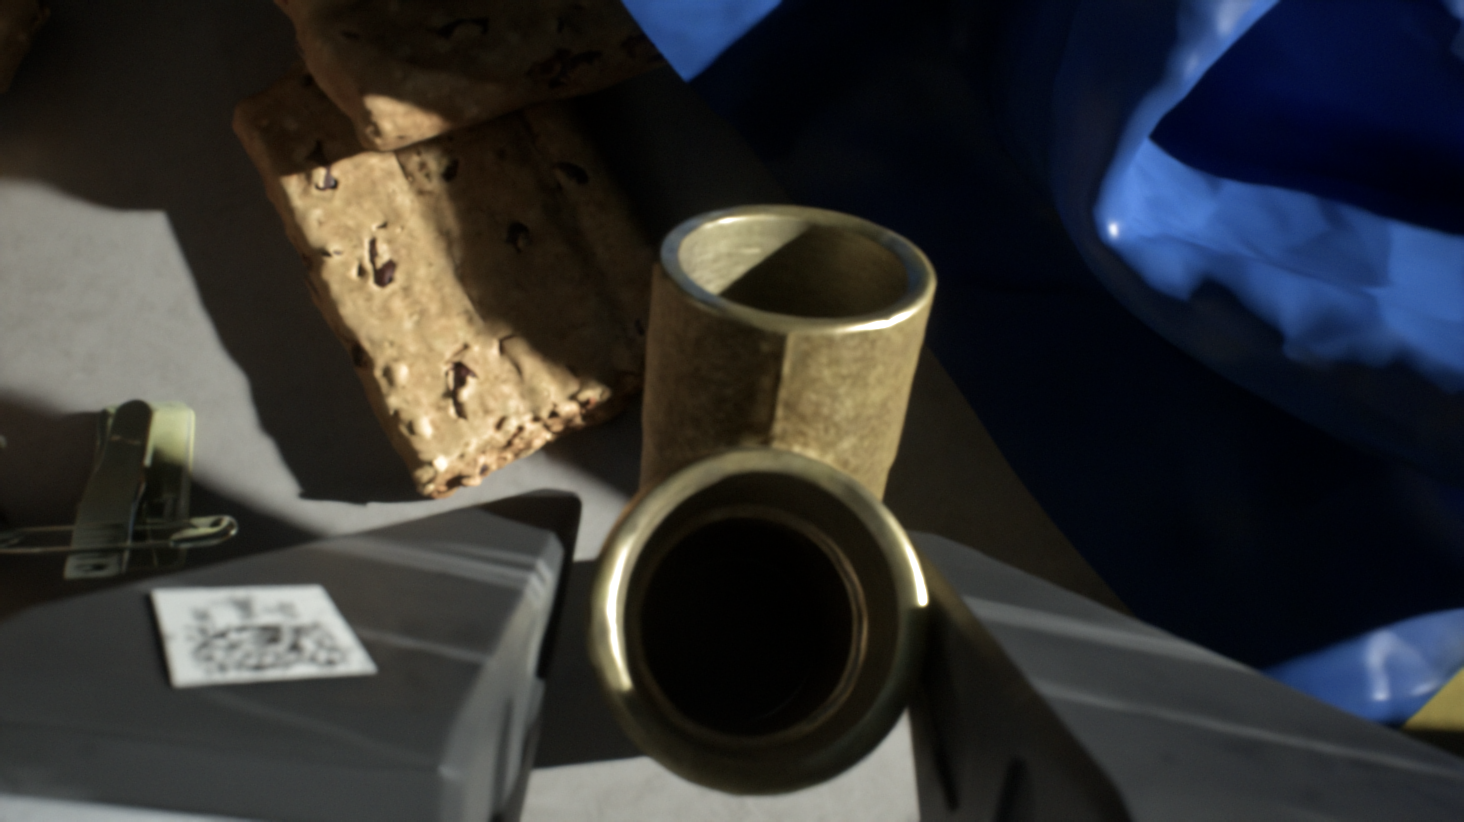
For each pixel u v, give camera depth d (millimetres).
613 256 169
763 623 166
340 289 167
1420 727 165
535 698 91
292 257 179
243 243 179
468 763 56
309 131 173
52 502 169
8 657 58
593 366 165
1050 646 83
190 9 188
